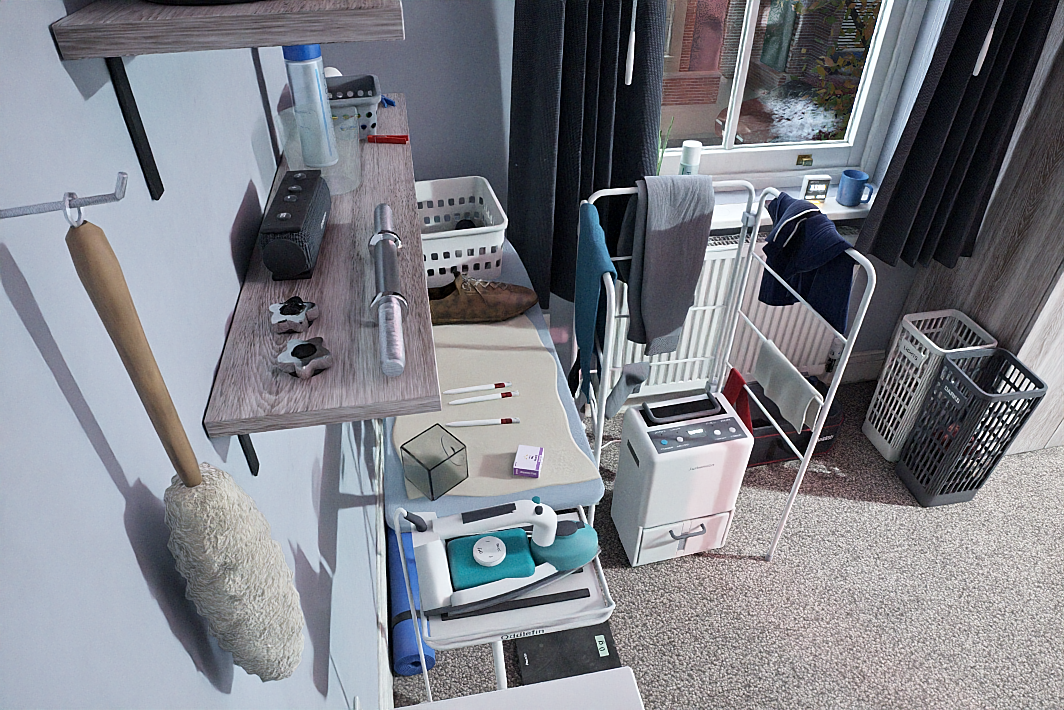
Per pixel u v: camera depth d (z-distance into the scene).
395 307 0.705
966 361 2.088
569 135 1.677
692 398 1.907
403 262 0.838
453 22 1.653
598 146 1.747
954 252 2.110
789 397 1.783
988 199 2.082
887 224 2.126
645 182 1.725
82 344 0.407
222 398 0.632
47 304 0.372
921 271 2.434
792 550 2.087
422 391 0.643
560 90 1.563
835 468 2.365
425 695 1.721
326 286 0.792
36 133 0.376
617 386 2.136
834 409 2.393
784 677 1.762
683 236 1.791
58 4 0.412
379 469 2.170
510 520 0.911
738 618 1.901
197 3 0.432
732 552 2.082
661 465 1.746
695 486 1.840
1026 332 2.014
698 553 2.079
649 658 1.806
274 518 0.828
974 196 1.996
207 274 0.671
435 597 0.922
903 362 2.238
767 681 1.753
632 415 1.853
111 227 0.464
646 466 1.765
